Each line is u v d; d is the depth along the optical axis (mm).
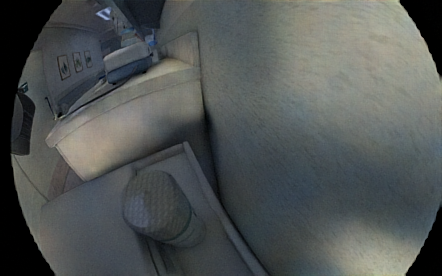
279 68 117
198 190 185
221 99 269
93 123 228
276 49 108
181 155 237
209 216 157
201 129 433
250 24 117
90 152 255
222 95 258
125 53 254
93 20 1114
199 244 128
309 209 142
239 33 140
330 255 110
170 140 396
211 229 144
